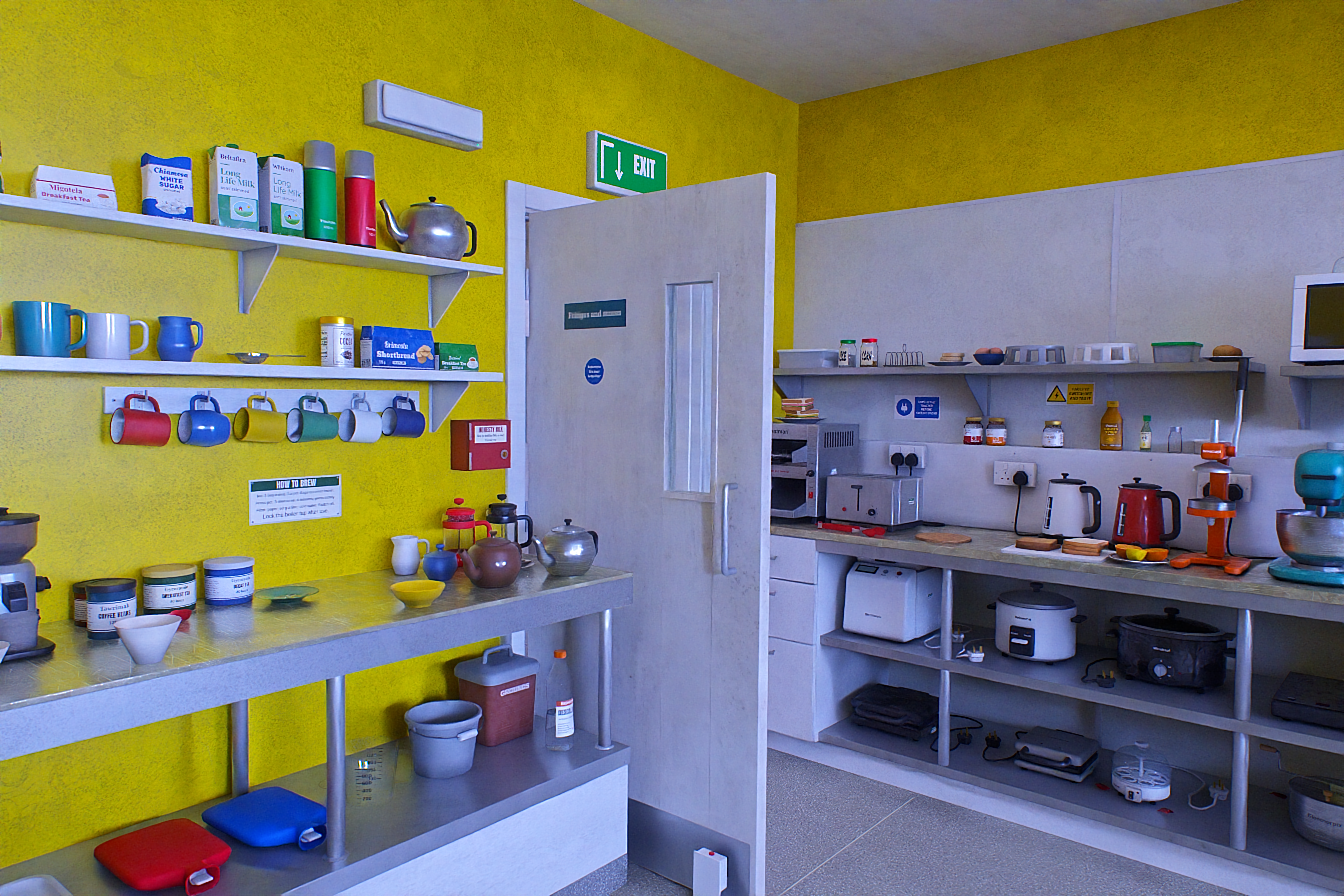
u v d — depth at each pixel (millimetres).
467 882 2248
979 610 3726
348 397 2524
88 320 1908
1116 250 3357
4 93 1932
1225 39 3133
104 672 1670
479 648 2926
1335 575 2545
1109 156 3368
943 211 3763
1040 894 2672
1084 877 2771
